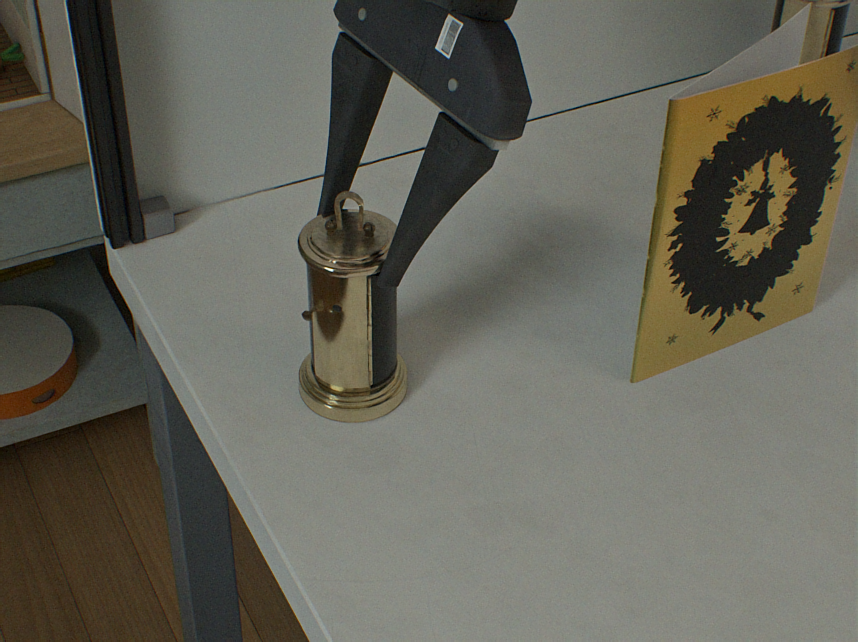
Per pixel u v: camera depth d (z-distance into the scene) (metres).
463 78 0.660
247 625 1.631
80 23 0.790
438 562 0.706
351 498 0.737
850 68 0.738
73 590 1.665
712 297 0.792
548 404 0.791
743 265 0.789
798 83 0.721
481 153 0.670
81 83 0.827
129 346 1.788
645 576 0.701
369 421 0.779
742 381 0.807
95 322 1.822
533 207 0.928
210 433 0.779
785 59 0.766
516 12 0.945
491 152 0.673
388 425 0.777
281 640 1.616
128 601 1.654
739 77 0.733
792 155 0.753
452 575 0.700
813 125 0.747
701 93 0.693
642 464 0.757
